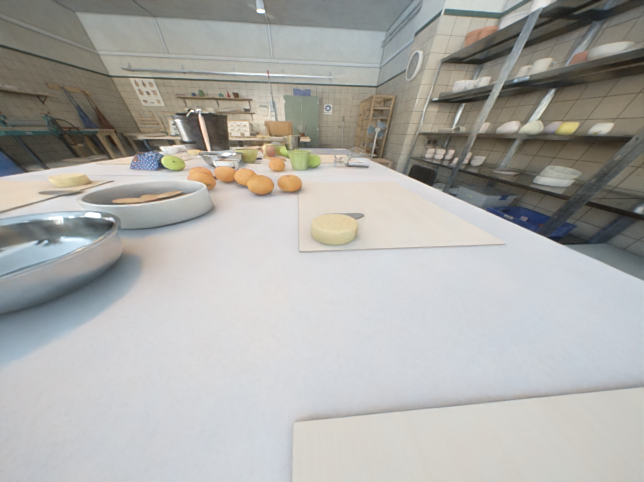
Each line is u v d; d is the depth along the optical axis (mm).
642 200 1018
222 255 245
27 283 145
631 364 137
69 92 3602
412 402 115
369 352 141
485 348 145
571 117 1382
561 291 199
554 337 154
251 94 4790
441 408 110
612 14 1175
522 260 247
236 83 4627
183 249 255
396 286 201
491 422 105
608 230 1211
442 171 2691
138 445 98
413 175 1330
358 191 504
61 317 162
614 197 1059
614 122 1193
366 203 421
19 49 2979
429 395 118
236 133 3249
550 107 1498
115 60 4219
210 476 89
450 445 97
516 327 161
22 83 2998
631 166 1138
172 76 4461
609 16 1186
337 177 665
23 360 132
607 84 1214
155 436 101
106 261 192
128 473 90
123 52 4131
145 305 174
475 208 415
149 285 196
